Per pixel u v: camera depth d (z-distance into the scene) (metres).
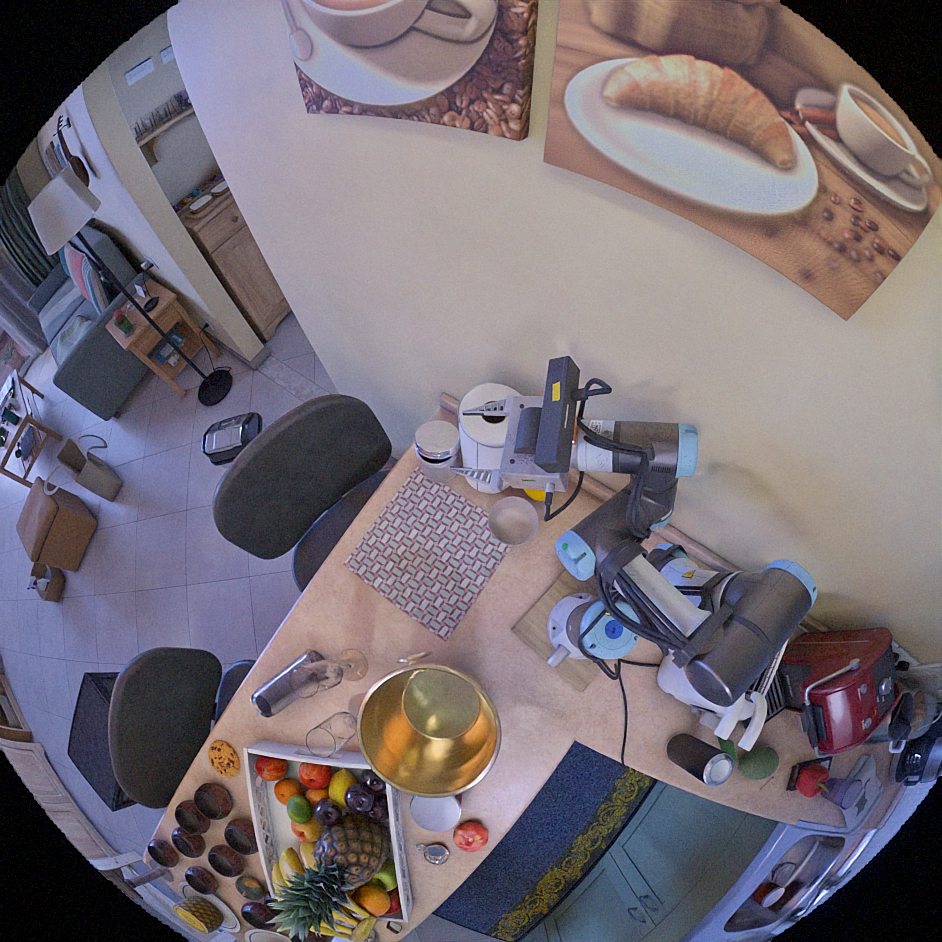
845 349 0.252
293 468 0.836
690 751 0.527
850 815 0.435
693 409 0.455
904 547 0.341
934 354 0.177
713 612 0.409
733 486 0.521
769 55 0.101
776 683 0.607
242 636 1.495
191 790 0.544
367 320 0.769
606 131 0.225
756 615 0.319
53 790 0.757
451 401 0.847
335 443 0.873
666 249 0.304
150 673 0.607
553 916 0.916
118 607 1.498
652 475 0.419
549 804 1.242
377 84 0.266
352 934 0.334
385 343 0.815
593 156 0.250
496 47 0.195
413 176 0.384
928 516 0.279
